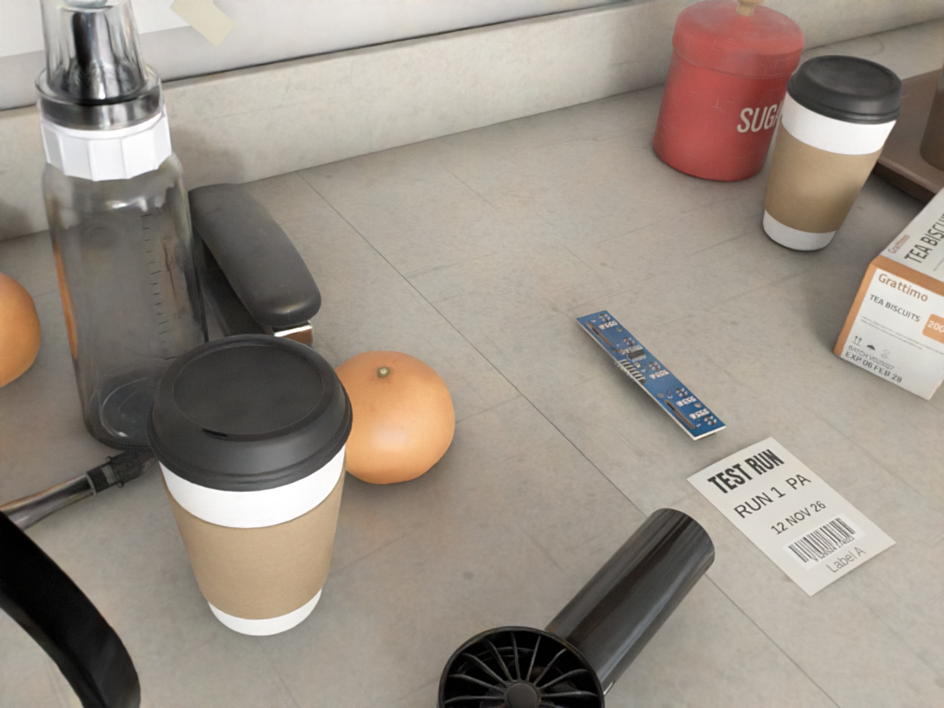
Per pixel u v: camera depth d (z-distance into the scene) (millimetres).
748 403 502
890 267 501
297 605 359
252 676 358
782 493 453
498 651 338
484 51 669
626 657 343
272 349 336
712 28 628
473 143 689
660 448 470
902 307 501
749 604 404
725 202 659
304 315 441
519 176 659
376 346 508
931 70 877
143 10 527
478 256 581
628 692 368
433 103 669
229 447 295
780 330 553
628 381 506
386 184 634
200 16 547
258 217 489
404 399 407
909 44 922
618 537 425
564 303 553
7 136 515
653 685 371
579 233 611
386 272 559
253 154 609
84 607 159
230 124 588
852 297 586
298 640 371
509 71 693
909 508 455
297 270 453
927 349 503
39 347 457
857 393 517
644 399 496
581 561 413
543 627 386
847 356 535
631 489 448
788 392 512
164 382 314
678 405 482
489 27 669
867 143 562
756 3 631
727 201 660
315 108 616
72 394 460
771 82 637
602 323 527
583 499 440
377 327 520
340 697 355
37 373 469
